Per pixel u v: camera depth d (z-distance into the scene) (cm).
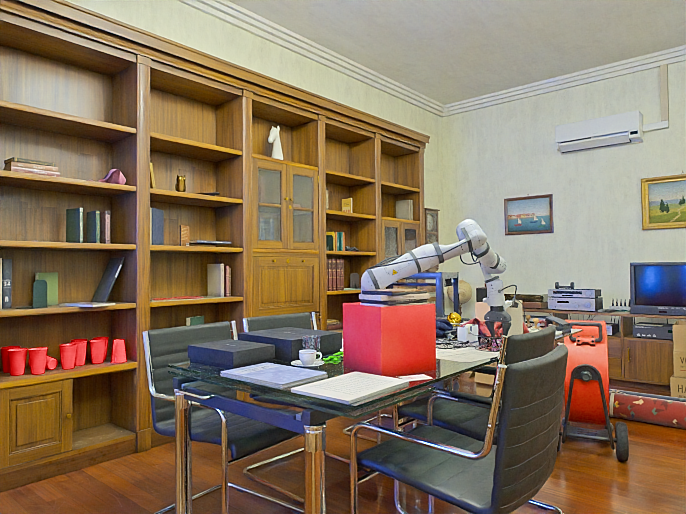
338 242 458.7
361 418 365.6
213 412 234.1
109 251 324.8
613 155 525.0
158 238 329.2
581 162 545.5
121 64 309.9
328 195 485.9
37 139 294.5
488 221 614.9
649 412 341.7
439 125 655.2
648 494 239.5
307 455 139.3
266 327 277.3
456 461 166.6
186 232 340.1
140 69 307.6
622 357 454.0
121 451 294.4
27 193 289.9
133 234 306.5
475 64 518.0
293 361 180.6
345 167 506.4
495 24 433.2
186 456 183.5
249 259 367.6
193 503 234.8
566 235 554.7
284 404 245.3
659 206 496.2
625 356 452.6
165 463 283.8
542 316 522.6
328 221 485.1
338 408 147.2
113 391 321.3
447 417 214.4
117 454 292.5
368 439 315.7
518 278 589.5
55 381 268.4
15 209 285.1
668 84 493.7
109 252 324.8
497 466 134.8
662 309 434.5
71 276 306.9
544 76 552.5
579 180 546.6
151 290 345.9
